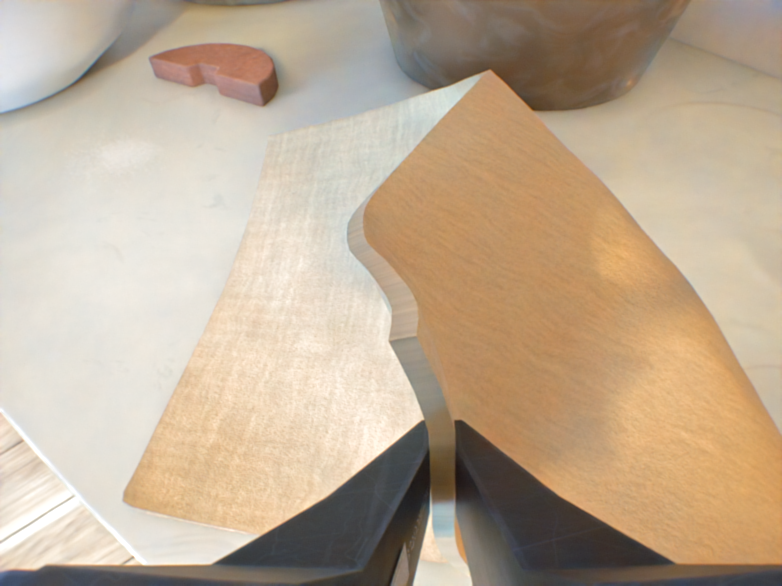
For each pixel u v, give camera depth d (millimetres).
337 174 288
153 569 54
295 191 300
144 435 254
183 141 383
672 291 169
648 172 359
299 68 438
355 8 505
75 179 362
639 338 160
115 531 227
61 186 358
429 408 100
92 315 295
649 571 55
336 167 290
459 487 105
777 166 365
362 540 74
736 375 164
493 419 145
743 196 346
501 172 171
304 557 70
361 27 480
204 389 263
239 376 265
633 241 173
